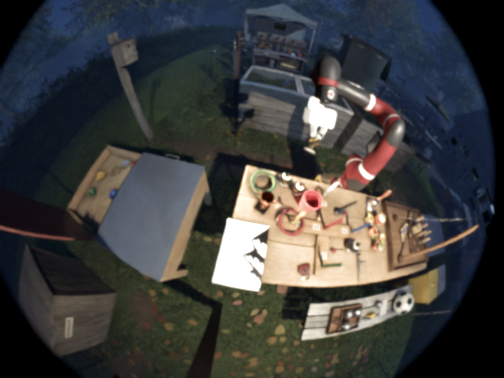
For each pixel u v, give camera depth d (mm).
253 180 752
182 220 823
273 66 3339
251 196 756
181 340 689
